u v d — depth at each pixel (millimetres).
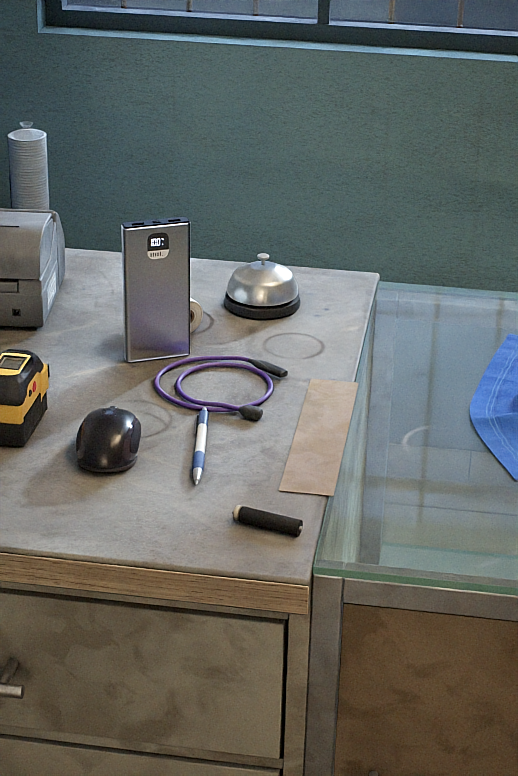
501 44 2843
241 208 3017
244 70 2889
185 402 1472
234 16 2922
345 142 2922
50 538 1254
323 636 1255
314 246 3029
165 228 1490
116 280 1733
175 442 1402
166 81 2923
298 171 2963
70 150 3019
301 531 1271
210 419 1443
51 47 2928
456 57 2816
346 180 2956
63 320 1634
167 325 1539
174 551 1241
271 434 1419
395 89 2859
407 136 2897
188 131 2962
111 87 2946
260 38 2910
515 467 1368
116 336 1601
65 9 2947
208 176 2997
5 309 1597
